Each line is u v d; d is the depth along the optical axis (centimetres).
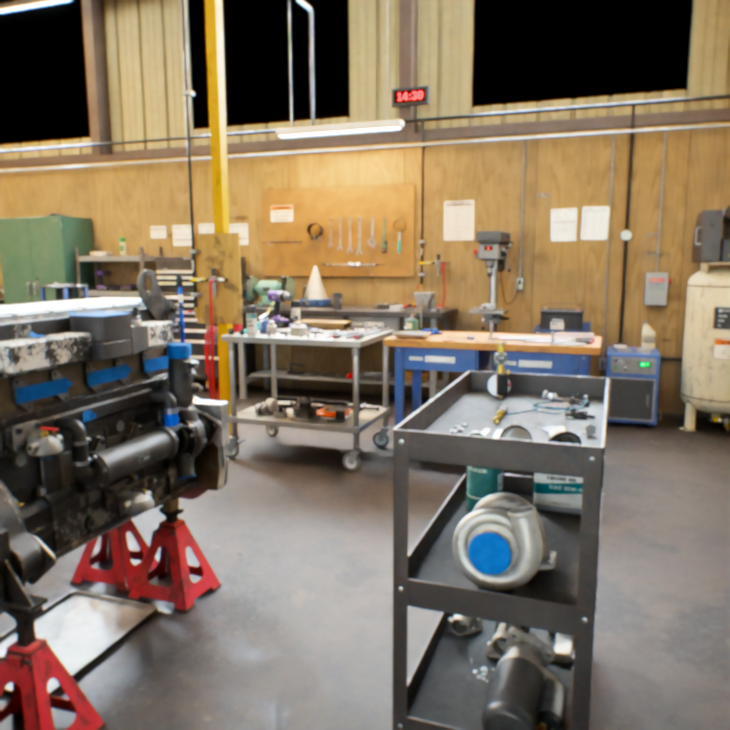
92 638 248.4
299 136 697.2
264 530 347.1
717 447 494.3
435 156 632.6
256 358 730.3
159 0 729.3
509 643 198.0
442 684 199.4
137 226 757.9
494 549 170.9
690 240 569.6
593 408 217.9
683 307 579.0
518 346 404.3
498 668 187.7
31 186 800.9
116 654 238.8
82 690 218.9
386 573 299.2
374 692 217.2
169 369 265.7
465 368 420.5
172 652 239.8
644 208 578.1
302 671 228.5
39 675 186.8
